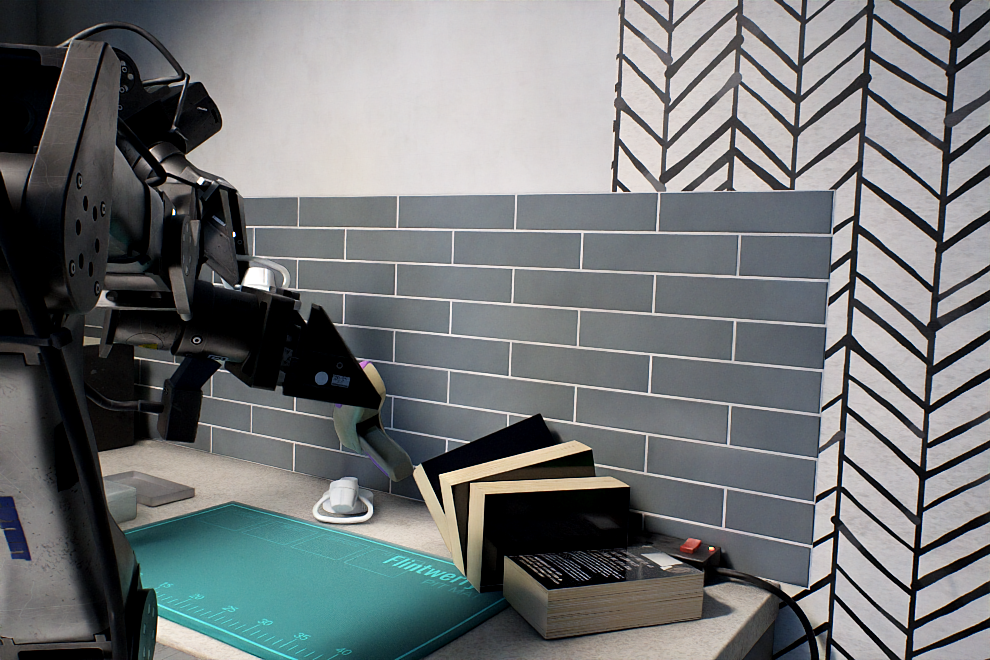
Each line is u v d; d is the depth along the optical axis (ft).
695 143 3.304
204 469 4.545
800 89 3.087
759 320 3.197
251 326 2.176
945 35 2.832
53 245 1.031
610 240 3.504
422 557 3.309
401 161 4.081
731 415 3.267
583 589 2.668
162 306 1.979
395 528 3.677
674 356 3.382
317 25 4.332
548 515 3.035
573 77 3.573
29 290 1.025
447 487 3.128
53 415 1.206
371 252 4.193
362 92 4.192
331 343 2.225
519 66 3.710
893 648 3.001
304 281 4.446
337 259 4.321
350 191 4.262
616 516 3.131
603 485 3.136
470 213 3.869
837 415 3.067
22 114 1.277
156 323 2.068
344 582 3.031
